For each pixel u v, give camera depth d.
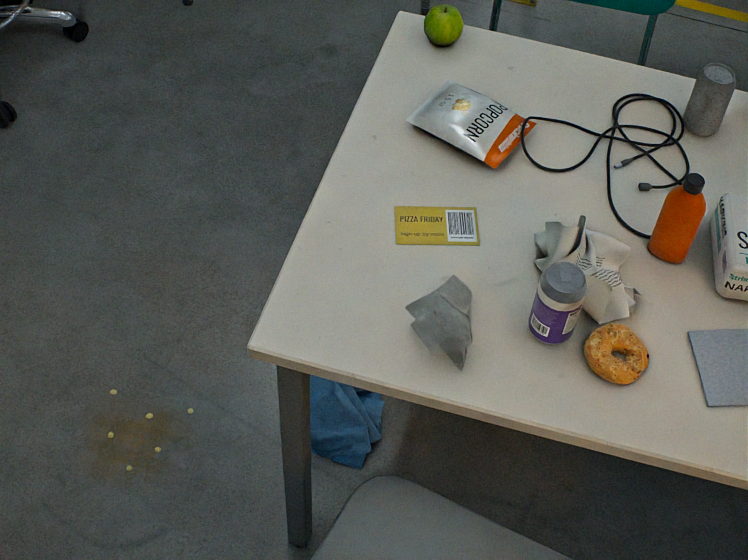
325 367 1.403
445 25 1.786
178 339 2.306
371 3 3.099
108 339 2.297
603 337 1.416
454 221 1.573
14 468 2.084
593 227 1.581
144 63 2.885
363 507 1.587
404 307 1.470
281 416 1.604
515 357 1.425
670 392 1.399
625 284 1.514
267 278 2.425
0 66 2.859
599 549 2.034
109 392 2.211
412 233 1.554
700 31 3.102
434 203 1.597
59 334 2.298
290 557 1.997
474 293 1.491
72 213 2.524
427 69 1.794
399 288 1.491
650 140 1.710
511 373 1.408
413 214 1.578
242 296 2.389
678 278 1.526
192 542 2.006
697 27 3.114
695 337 1.453
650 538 2.052
